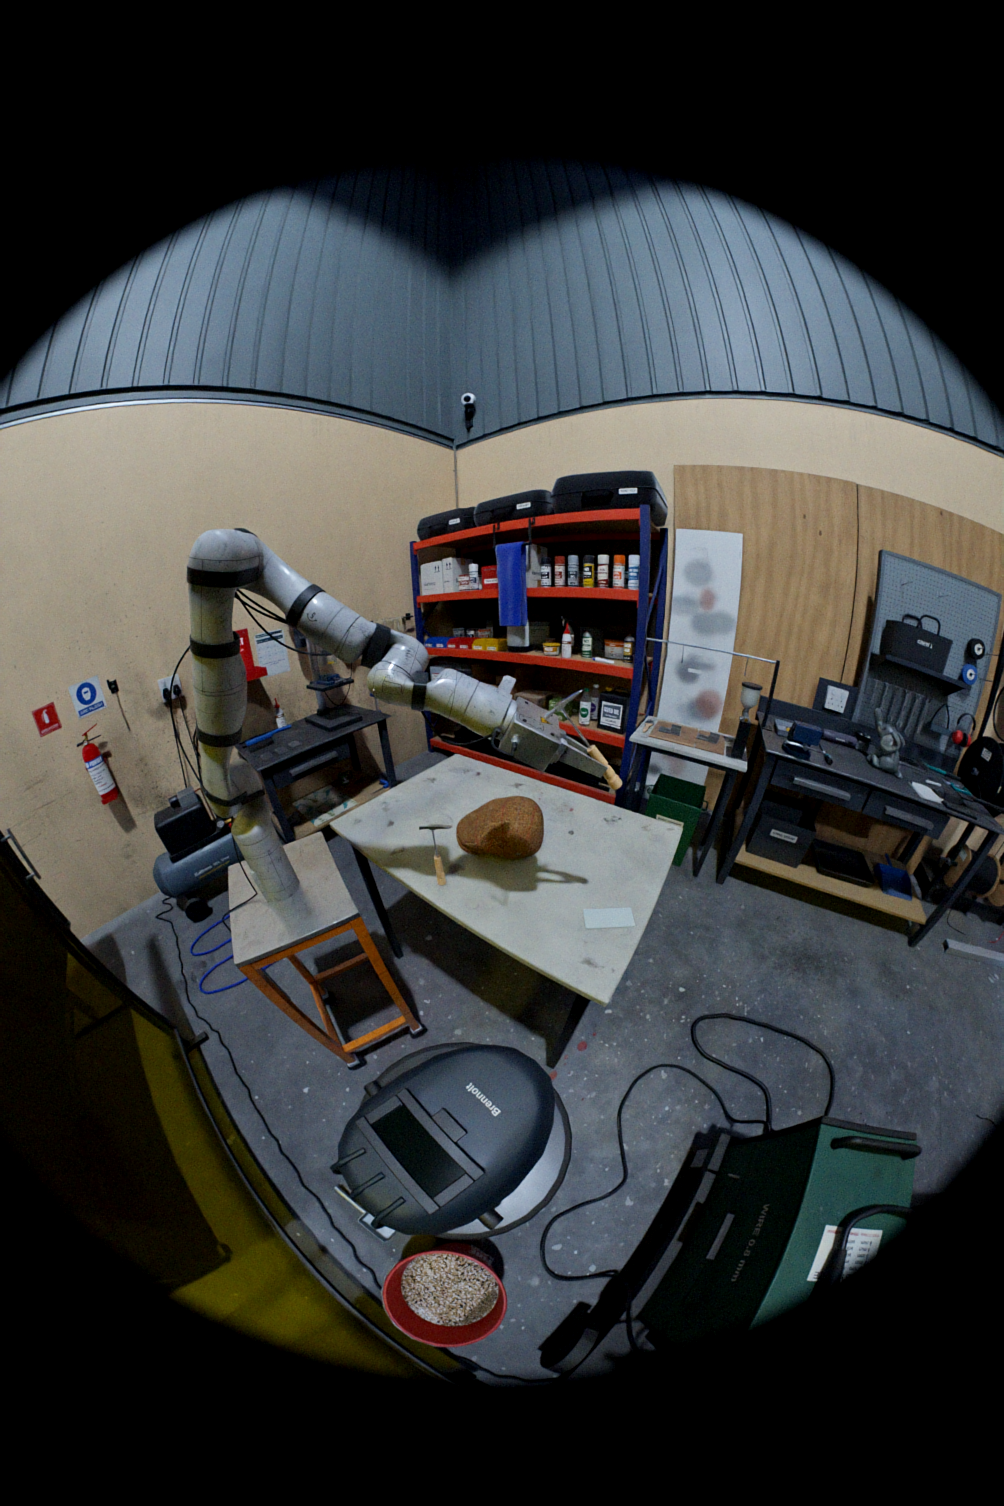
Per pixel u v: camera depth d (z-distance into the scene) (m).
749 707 1.282
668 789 1.898
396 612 2.544
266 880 0.612
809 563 1.237
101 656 1.000
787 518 1.206
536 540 2.287
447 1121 0.234
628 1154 0.568
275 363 0.934
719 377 0.955
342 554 1.999
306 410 1.283
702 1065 0.787
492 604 2.829
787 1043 0.740
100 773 1.060
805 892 1.382
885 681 1.053
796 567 1.302
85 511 0.630
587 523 1.729
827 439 0.786
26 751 0.720
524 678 2.507
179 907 1.425
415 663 0.462
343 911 0.636
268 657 1.846
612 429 1.581
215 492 1.167
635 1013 1.040
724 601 1.654
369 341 1.233
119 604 0.998
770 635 1.570
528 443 1.970
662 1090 0.744
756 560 1.448
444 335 1.580
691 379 1.068
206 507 1.171
